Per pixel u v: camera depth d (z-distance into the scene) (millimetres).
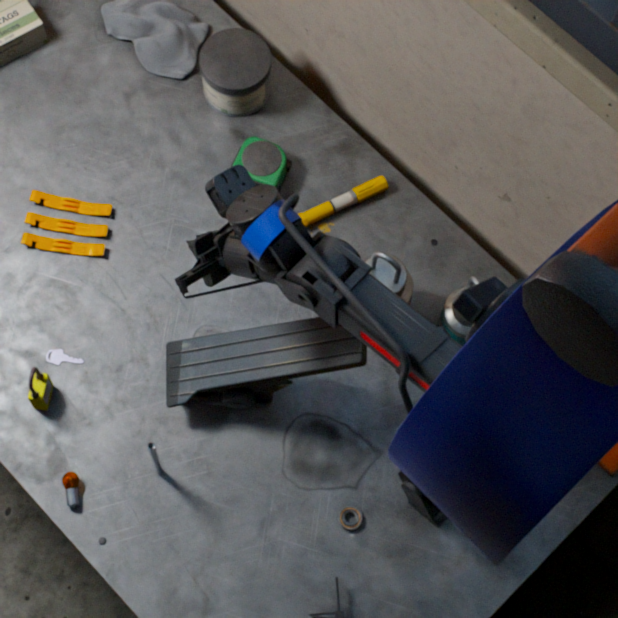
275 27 1877
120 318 1686
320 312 1282
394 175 1783
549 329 418
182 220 1745
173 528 1580
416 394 1659
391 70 1683
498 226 1752
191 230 1739
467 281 1724
